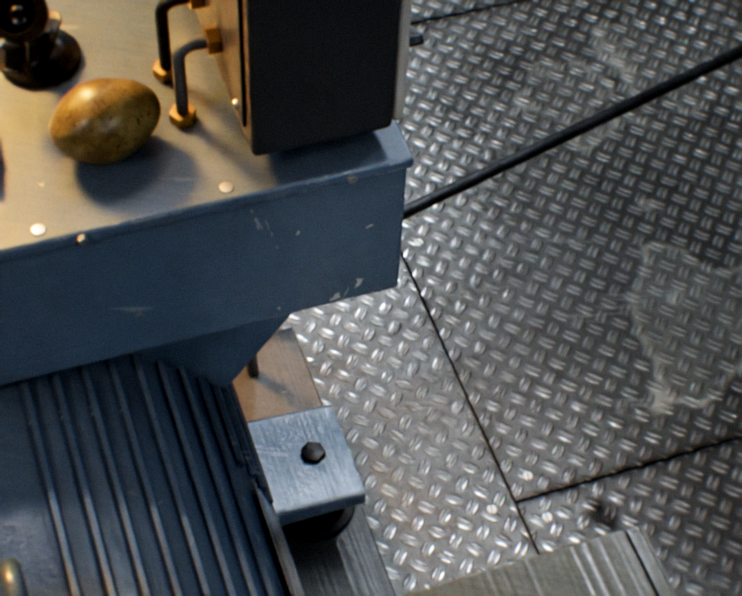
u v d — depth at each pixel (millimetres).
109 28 1429
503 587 1005
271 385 2051
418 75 2660
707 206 2496
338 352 2278
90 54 1406
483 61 2690
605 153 2562
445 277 2378
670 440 2206
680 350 2309
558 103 2632
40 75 1372
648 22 2774
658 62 2708
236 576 1390
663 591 1010
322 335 2296
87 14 1440
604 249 2428
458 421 2210
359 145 1349
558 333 2319
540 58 2701
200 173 1319
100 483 1370
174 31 1431
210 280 1381
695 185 2525
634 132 2596
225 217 1323
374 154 1343
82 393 1432
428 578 2049
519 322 2328
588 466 2172
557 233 2445
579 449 2189
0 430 1382
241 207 1320
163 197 1300
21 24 1310
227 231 1338
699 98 2655
